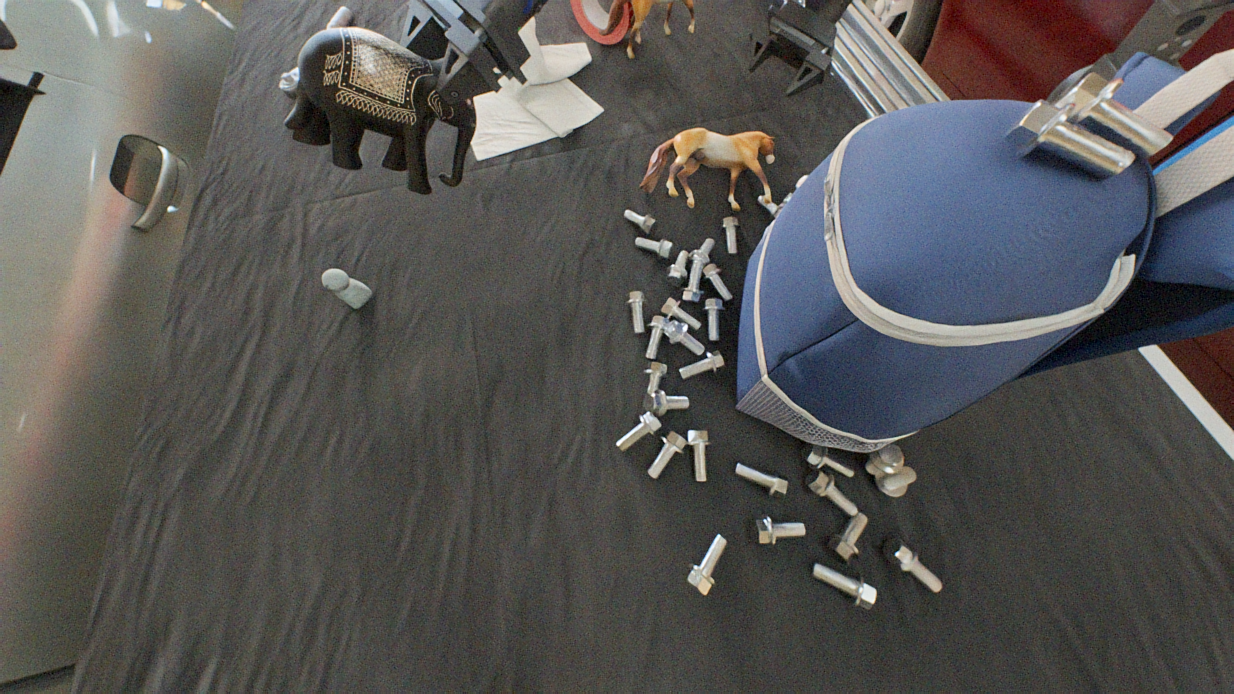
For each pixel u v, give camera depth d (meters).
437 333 0.544
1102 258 0.222
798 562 0.424
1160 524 0.433
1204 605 0.403
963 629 0.398
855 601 0.389
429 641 0.401
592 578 0.421
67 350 0.549
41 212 0.585
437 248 0.603
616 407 0.497
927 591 0.412
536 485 0.461
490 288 0.572
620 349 0.529
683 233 0.606
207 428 0.495
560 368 0.520
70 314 0.564
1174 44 0.351
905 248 0.256
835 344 0.302
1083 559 0.421
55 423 0.517
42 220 0.582
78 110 0.667
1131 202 0.221
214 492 0.463
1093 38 1.100
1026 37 1.252
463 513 0.450
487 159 0.678
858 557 0.405
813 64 0.538
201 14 0.922
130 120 0.717
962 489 0.451
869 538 0.433
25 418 0.499
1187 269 0.210
